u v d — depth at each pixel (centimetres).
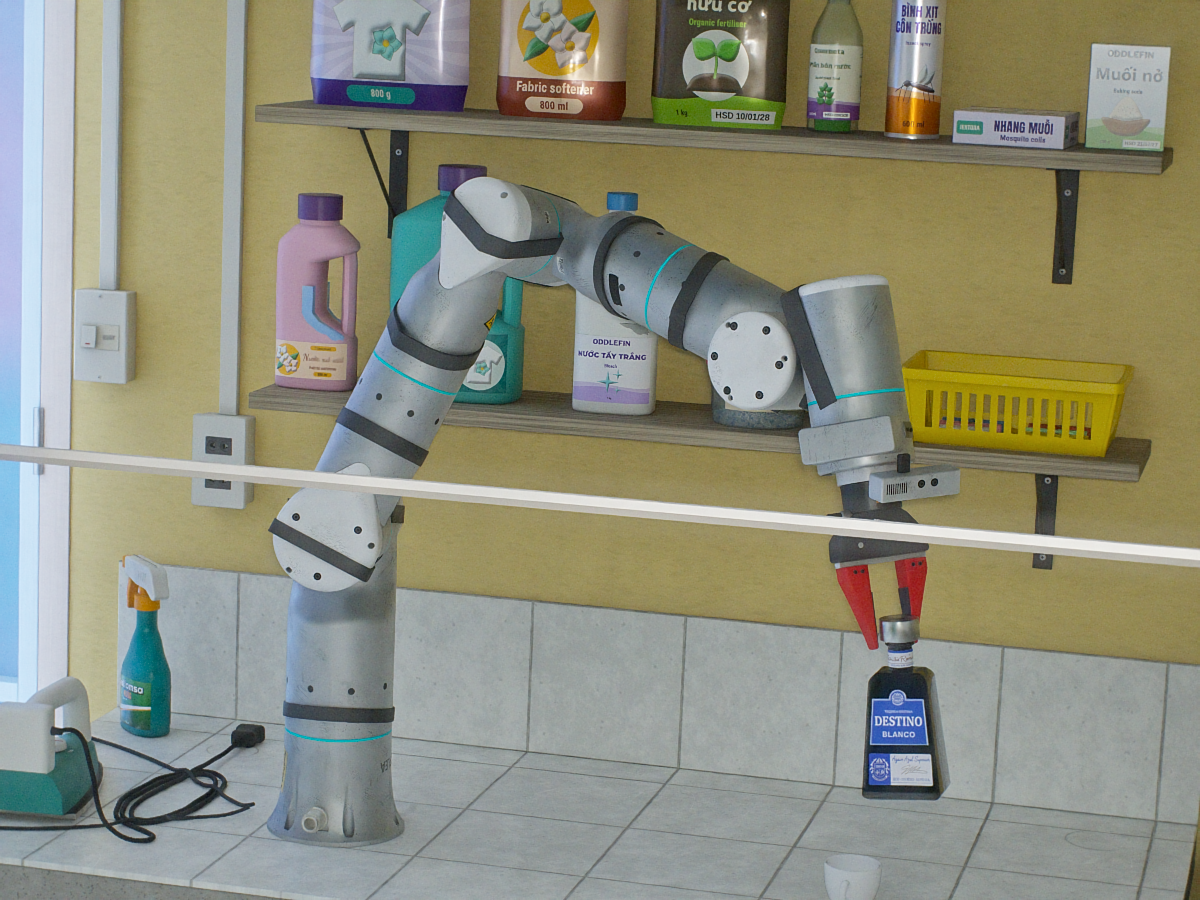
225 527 384.2
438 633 377.9
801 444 288.1
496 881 324.4
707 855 337.1
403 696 380.4
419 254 355.7
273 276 377.2
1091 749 359.0
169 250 380.2
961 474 358.9
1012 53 349.6
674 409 359.7
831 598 365.3
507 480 373.5
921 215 355.2
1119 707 357.3
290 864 327.3
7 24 384.5
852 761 366.7
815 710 366.9
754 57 346.3
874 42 353.4
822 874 331.9
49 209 383.0
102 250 380.9
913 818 355.3
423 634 378.4
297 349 361.9
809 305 290.2
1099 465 334.3
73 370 386.1
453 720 379.2
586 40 350.1
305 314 361.0
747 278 309.4
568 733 375.5
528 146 366.1
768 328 293.0
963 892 327.6
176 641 387.2
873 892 318.3
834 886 317.9
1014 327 354.5
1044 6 347.8
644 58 360.7
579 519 371.9
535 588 374.8
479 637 376.5
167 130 377.7
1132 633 356.6
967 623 361.5
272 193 375.5
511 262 317.1
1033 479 356.8
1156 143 336.6
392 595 336.7
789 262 360.1
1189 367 350.1
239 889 319.0
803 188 358.3
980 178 352.8
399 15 355.1
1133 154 329.5
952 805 361.5
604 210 364.9
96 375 381.5
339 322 365.1
